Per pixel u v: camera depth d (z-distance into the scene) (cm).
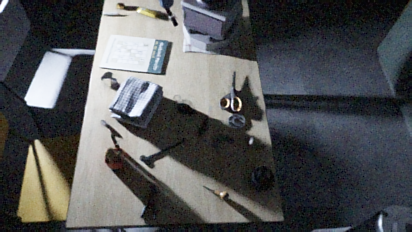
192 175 109.1
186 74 131.8
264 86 221.8
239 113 122.4
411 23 191.9
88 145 114.2
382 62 221.1
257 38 245.4
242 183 108.0
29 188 133.9
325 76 227.4
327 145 199.0
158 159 111.9
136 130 117.7
